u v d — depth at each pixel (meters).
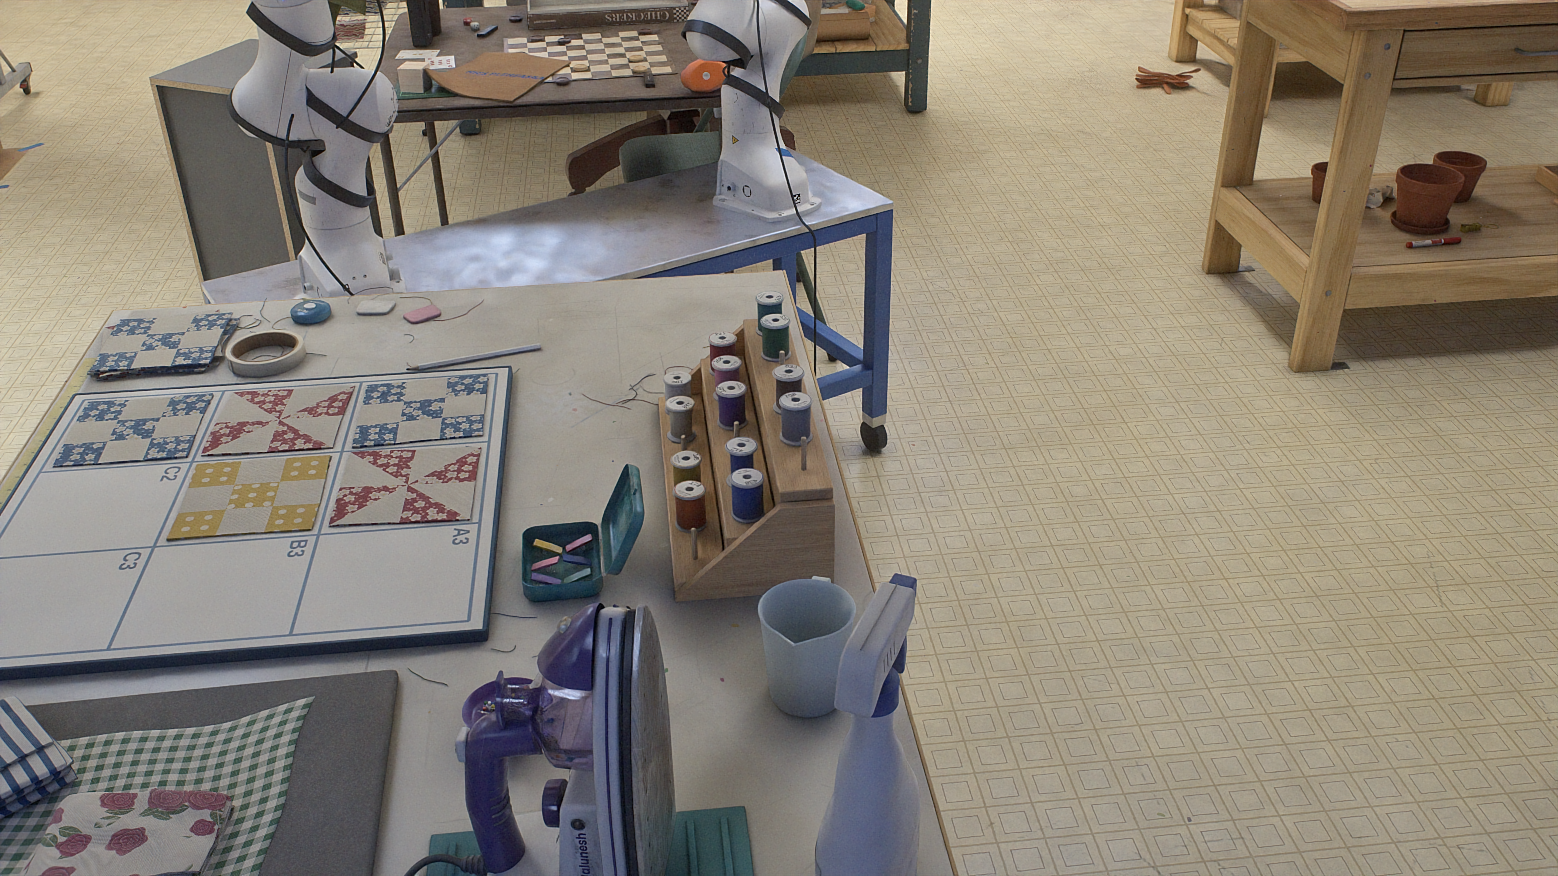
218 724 1.170
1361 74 2.972
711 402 1.520
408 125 4.957
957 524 2.828
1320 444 3.069
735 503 1.319
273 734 1.159
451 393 1.642
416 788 1.124
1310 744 2.285
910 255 3.951
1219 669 2.444
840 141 4.758
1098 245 3.993
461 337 1.795
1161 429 3.131
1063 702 2.378
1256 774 2.230
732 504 1.328
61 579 1.347
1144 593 2.629
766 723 1.182
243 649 1.254
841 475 1.508
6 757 1.096
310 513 1.433
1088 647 2.499
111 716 1.181
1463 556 2.714
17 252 4.052
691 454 1.437
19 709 1.155
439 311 1.847
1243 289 3.736
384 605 1.306
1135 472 2.983
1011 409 3.215
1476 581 2.647
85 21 6.207
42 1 6.518
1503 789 2.195
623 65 3.059
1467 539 2.761
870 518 2.850
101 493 1.474
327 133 2.251
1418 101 5.035
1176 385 3.300
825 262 3.919
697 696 1.212
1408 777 2.220
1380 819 2.146
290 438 1.560
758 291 1.899
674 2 3.501
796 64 3.062
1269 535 2.782
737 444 1.365
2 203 4.377
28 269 3.949
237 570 1.356
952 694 2.398
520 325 1.822
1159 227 4.097
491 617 1.308
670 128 4.196
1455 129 4.779
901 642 0.887
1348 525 2.807
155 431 1.578
